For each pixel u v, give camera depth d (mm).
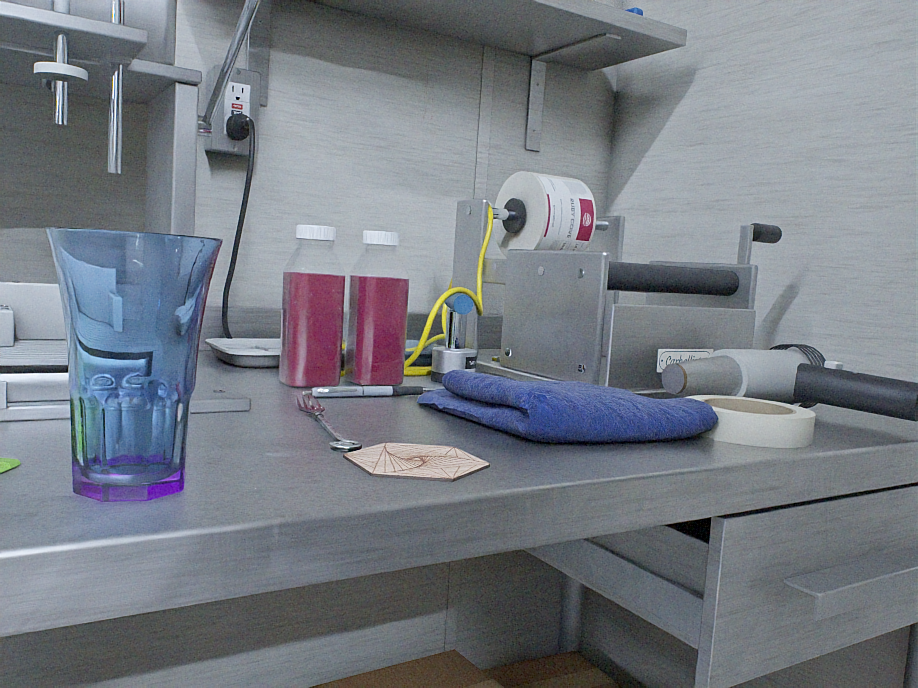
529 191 1066
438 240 1261
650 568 682
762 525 614
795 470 622
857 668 1024
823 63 1068
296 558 404
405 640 1318
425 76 1214
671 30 1178
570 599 1381
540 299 911
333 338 799
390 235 829
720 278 947
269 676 1195
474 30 1188
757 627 626
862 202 1021
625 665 1391
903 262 975
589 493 507
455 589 1358
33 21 617
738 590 608
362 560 424
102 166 991
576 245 1085
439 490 463
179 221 791
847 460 659
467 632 1385
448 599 1353
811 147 1083
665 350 869
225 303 981
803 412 686
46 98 950
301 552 405
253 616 1170
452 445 582
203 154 1054
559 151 1368
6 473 441
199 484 444
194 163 792
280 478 467
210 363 926
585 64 1339
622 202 1402
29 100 941
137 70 746
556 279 886
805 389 816
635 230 1374
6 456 476
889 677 988
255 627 1173
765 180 1147
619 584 706
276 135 1103
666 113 1312
